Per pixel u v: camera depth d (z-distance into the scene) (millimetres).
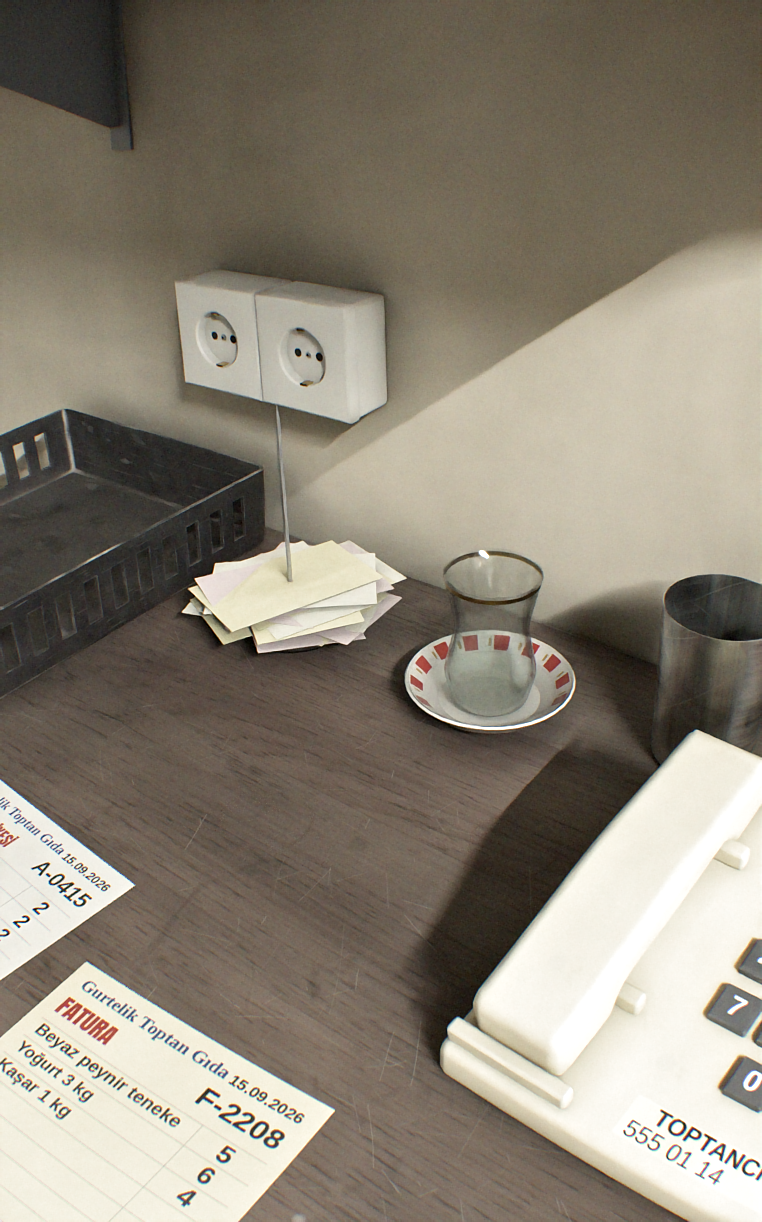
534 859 551
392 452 764
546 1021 399
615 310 604
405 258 680
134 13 719
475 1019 426
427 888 537
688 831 450
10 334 1002
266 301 713
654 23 503
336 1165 404
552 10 535
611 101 542
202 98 720
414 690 652
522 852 556
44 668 708
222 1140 415
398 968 494
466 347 683
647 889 430
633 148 549
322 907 529
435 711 638
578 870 445
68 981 489
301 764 624
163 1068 447
